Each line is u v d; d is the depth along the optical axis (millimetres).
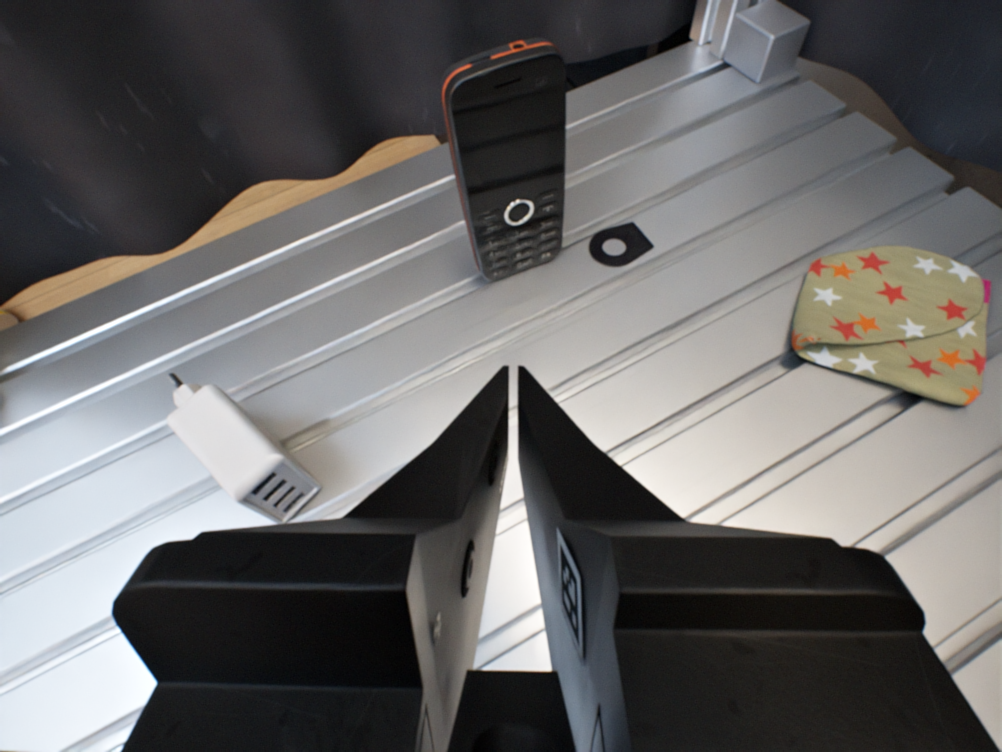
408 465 85
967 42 310
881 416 279
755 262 320
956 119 333
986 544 233
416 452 279
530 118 243
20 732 230
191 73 321
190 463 288
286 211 379
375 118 390
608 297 317
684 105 398
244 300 341
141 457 292
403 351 311
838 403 272
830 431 266
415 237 355
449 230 357
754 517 248
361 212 372
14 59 257
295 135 360
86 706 233
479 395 109
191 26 301
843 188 344
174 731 53
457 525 71
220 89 334
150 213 345
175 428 242
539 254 324
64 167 305
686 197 352
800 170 355
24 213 328
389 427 288
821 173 352
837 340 273
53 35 262
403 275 340
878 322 286
